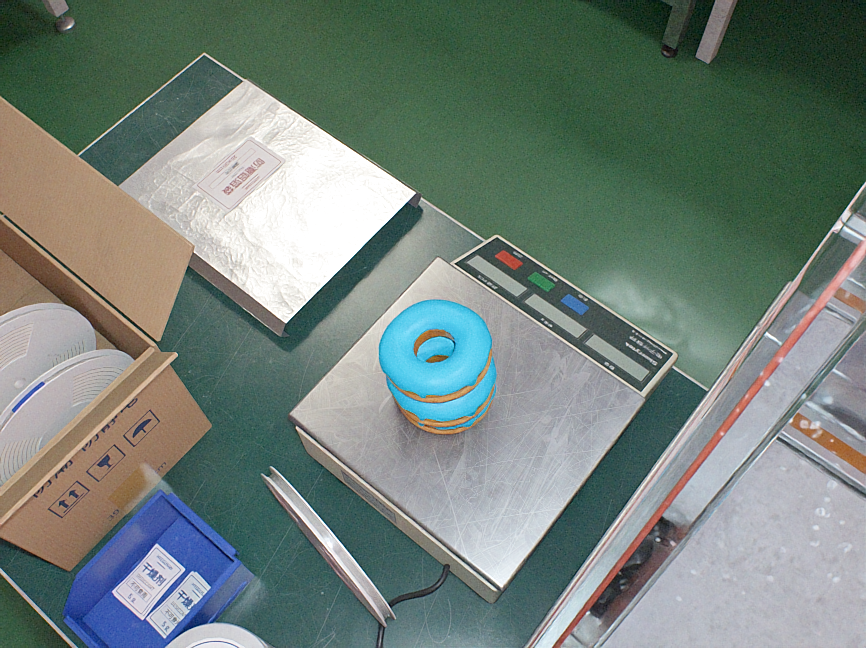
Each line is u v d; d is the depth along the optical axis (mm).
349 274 1008
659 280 1861
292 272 973
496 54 2169
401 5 2252
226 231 999
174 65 2165
